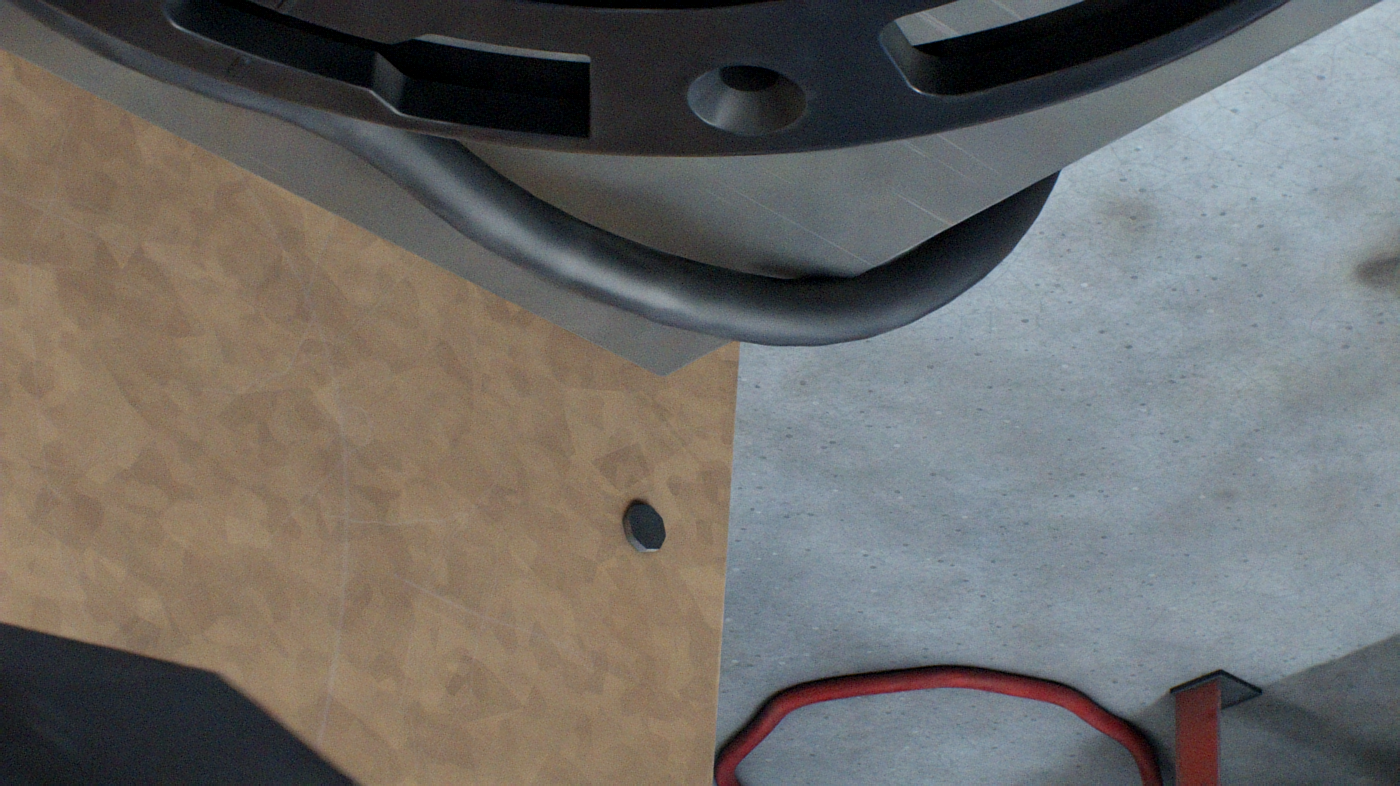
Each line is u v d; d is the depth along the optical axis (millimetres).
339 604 543
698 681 591
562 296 530
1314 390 2219
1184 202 2042
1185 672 2583
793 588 2501
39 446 514
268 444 545
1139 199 2043
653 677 584
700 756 585
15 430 512
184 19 371
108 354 529
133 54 462
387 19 367
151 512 525
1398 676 2570
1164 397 2238
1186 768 2566
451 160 480
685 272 503
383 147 474
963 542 2425
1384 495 2332
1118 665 2579
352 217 514
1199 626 2516
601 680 576
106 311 532
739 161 496
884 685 2601
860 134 380
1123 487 2344
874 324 520
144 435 529
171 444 532
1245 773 2734
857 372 2234
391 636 548
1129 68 367
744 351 2220
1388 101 1941
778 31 365
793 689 2636
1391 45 1895
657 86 375
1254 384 2217
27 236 526
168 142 552
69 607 508
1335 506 2349
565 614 575
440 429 570
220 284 549
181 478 531
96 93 490
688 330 509
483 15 366
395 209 512
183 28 371
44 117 536
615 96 377
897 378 2238
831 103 376
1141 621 2514
